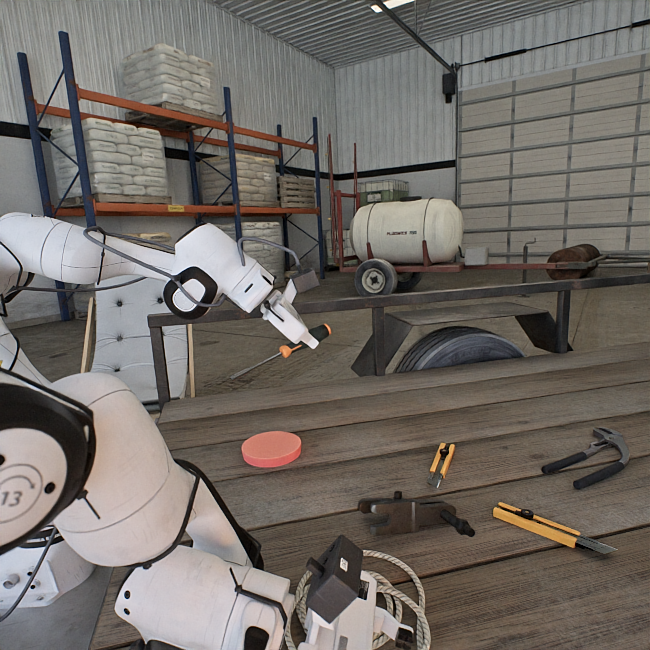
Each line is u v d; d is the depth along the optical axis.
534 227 10.737
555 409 1.325
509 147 10.743
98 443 0.356
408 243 6.890
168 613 0.457
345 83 12.639
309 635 0.459
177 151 8.355
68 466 0.283
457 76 11.111
